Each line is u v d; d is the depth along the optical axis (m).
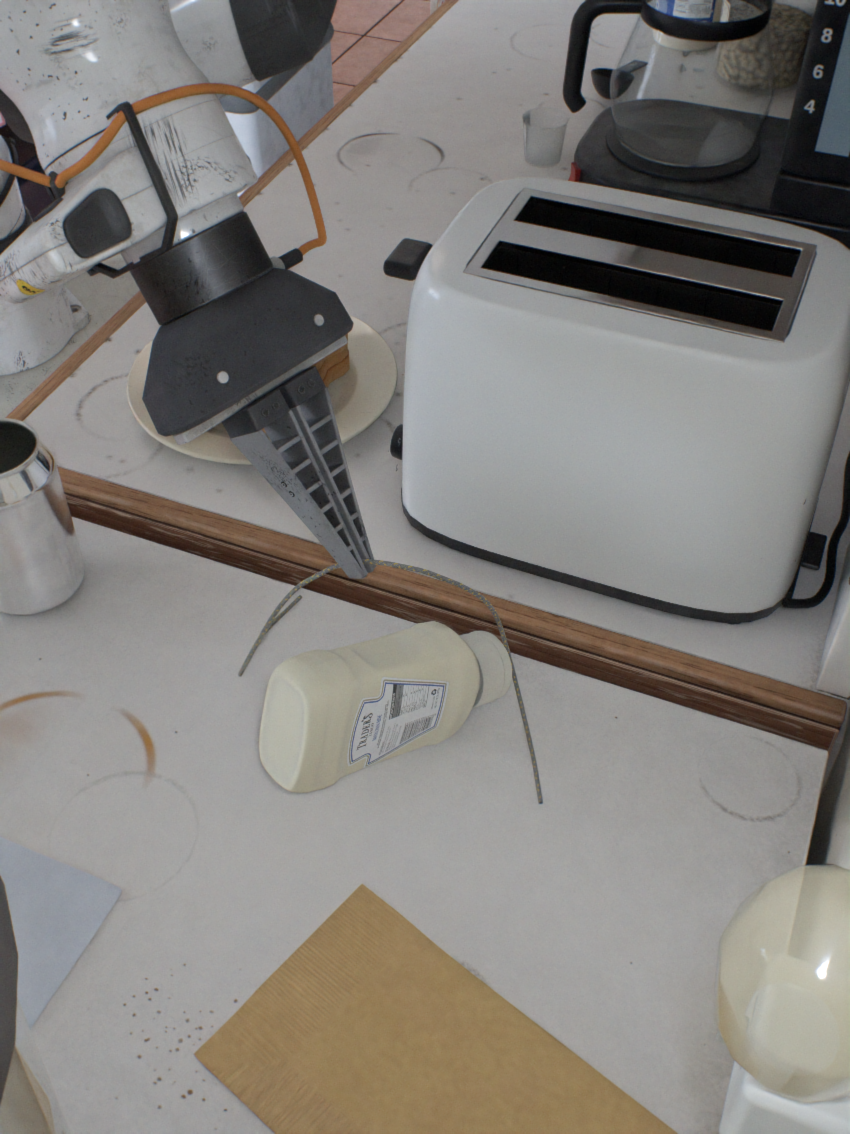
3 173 1.136
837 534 0.774
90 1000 0.565
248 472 0.827
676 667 0.703
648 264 0.659
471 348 0.653
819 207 0.979
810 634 0.721
